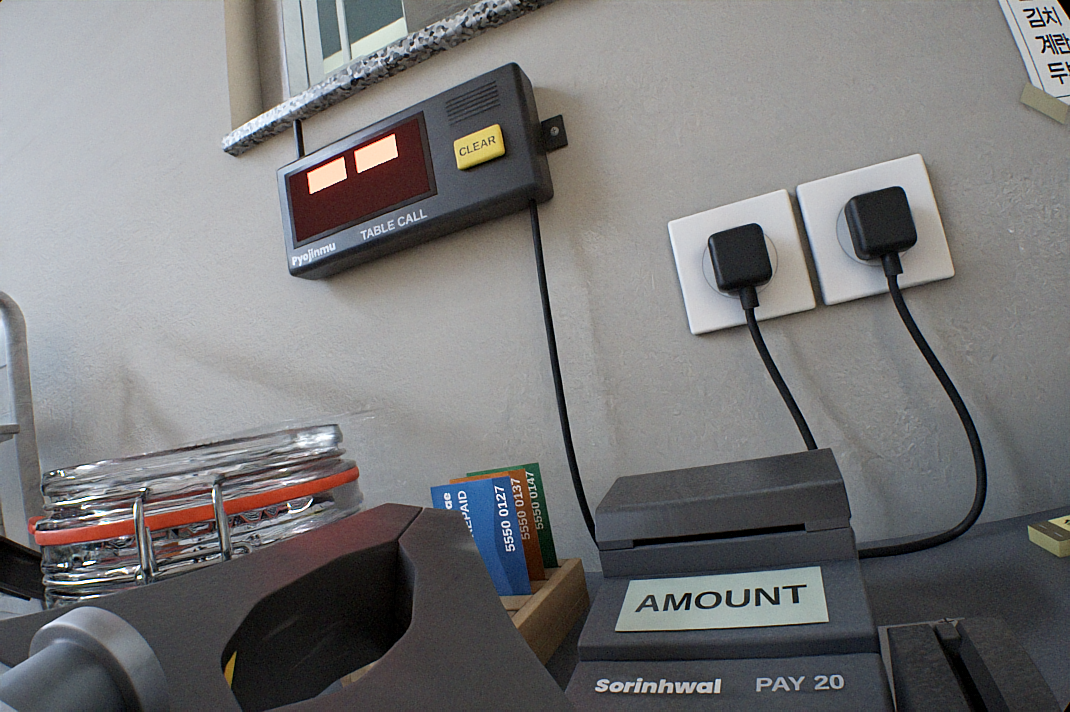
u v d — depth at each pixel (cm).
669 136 42.1
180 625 7.0
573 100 45.0
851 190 36.6
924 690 10.5
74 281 71.5
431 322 49.7
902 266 35.4
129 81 67.9
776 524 19.4
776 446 39.2
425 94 50.2
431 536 11.1
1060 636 18.4
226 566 8.9
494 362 47.4
